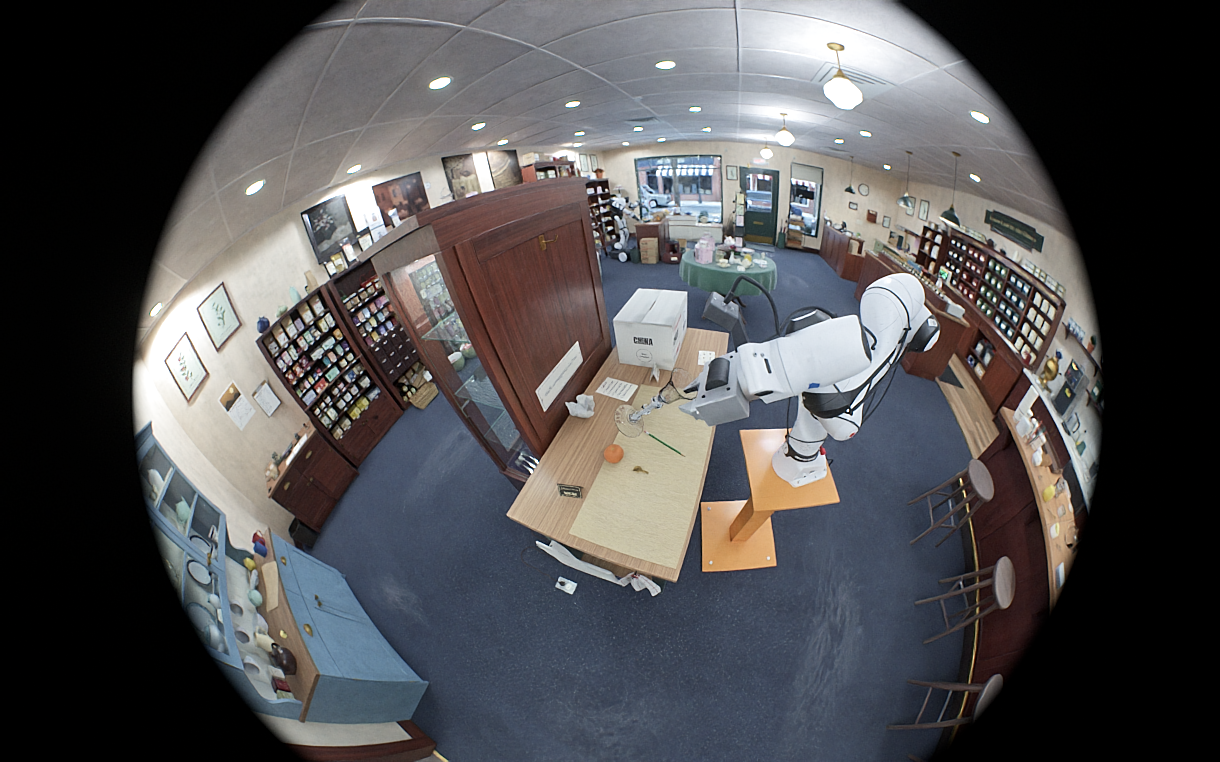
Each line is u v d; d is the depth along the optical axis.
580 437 0.973
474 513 1.697
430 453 2.155
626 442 0.929
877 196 3.569
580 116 2.400
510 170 3.404
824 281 4.050
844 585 0.981
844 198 4.150
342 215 1.455
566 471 0.874
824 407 0.360
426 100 0.836
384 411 2.404
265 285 0.905
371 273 2.068
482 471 1.969
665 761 0.457
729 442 1.905
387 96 0.536
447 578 1.324
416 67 0.424
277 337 1.095
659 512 0.730
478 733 0.543
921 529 0.981
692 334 1.375
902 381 2.004
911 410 1.717
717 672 0.838
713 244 2.965
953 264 1.956
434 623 1.074
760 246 5.868
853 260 3.835
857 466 1.518
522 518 0.759
